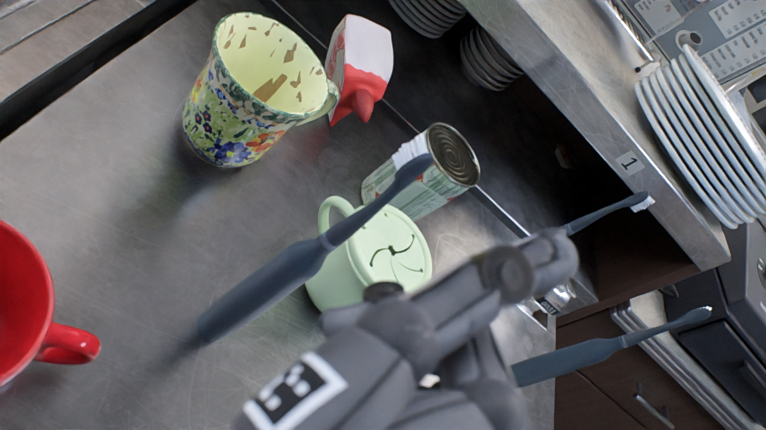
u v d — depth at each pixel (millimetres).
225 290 391
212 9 531
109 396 302
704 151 617
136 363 322
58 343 245
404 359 94
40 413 273
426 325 98
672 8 786
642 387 980
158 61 450
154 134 413
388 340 94
